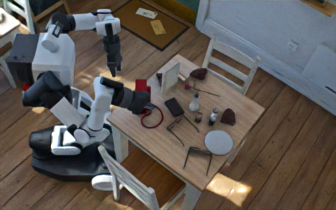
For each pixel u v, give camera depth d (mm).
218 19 3226
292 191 2521
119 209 2353
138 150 2136
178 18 3572
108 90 1318
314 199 2491
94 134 1472
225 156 1828
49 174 2356
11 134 2627
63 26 1500
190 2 3324
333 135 2851
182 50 3303
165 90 2027
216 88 2098
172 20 3538
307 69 2805
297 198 2489
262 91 3078
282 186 2541
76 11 3540
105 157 1716
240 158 2661
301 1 2500
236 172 2587
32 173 2452
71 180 2383
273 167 2634
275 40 2931
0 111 2744
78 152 2299
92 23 1792
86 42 3276
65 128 2337
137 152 2128
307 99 3065
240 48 3257
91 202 2366
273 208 2433
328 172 2635
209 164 1785
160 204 1942
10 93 2859
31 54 1508
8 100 2815
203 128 1922
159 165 2087
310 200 2485
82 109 1915
